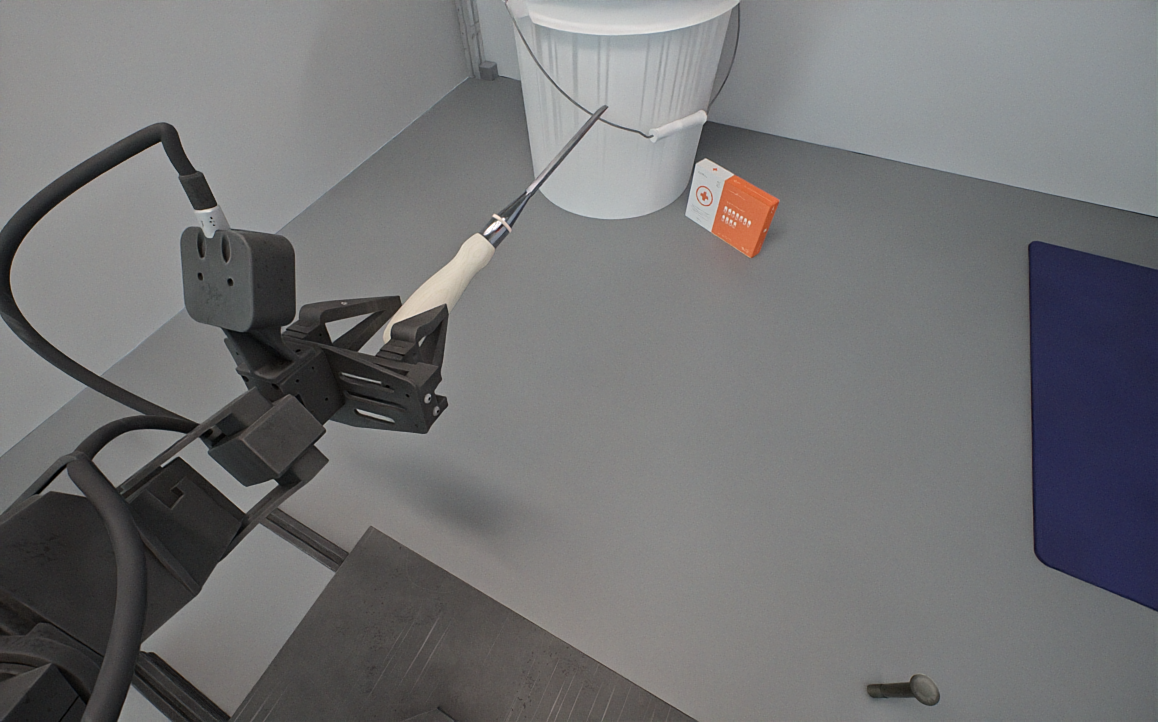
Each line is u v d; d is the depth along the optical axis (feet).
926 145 2.565
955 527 1.568
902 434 1.760
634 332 2.082
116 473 1.812
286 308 0.808
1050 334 1.964
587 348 2.045
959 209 2.436
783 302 2.141
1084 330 1.967
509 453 1.786
